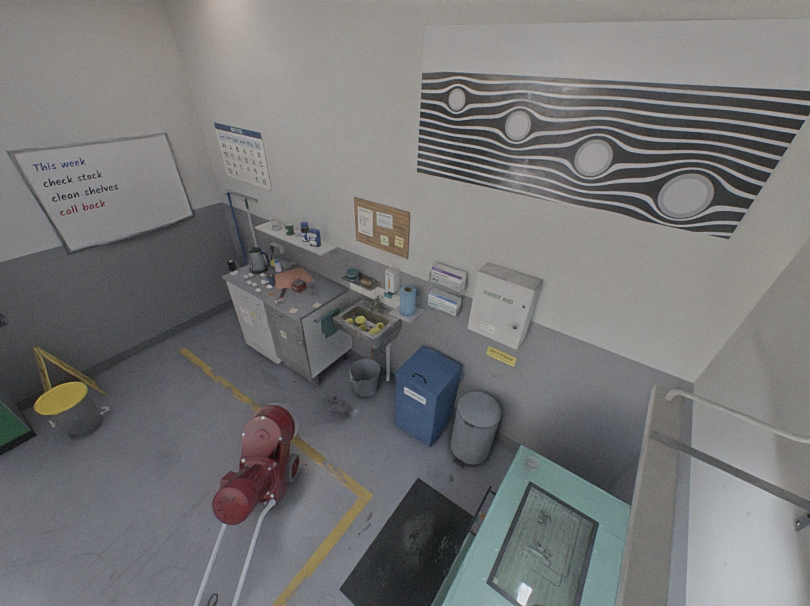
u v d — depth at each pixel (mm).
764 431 1084
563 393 2371
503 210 2011
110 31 2672
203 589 2042
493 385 2726
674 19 1289
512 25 1555
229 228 4031
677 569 1217
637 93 1420
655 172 1505
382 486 2645
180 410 3147
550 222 1889
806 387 988
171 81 3092
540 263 2031
